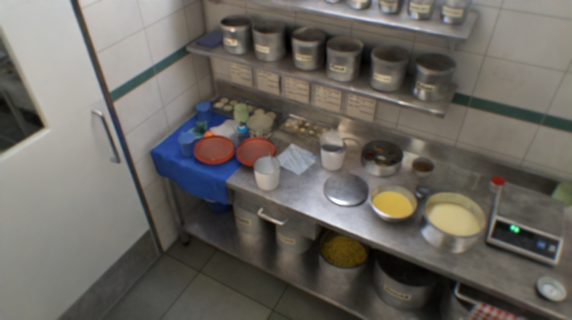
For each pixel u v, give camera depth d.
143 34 2.004
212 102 2.424
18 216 1.720
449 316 2.067
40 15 1.540
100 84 1.876
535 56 1.622
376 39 1.915
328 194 1.921
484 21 1.641
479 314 1.581
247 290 2.528
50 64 1.636
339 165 2.065
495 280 1.584
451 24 1.552
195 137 2.273
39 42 1.569
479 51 1.717
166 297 2.503
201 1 2.301
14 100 2.842
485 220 1.657
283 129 2.313
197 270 2.644
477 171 2.031
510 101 1.774
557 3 1.485
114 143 1.986
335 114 2.277
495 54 1.693
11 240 1.726
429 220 1.663
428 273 2.052
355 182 1.975
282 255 2.480
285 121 2.388
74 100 1.785
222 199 2.128
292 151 2.190
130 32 1.930
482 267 1.629
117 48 1.893
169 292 2.528
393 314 2.180
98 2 1.732
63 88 1.720
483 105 1.844
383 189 1.888
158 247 2.678
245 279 2.587
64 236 1.969
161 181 2.488
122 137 2.096
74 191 1.938
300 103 2.368
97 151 1.986
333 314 2.398
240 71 2.444
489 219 1.815
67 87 1.735
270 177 1.913
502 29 1.625
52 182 1.816
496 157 1.960
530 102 1.734
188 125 2.394
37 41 1.561
